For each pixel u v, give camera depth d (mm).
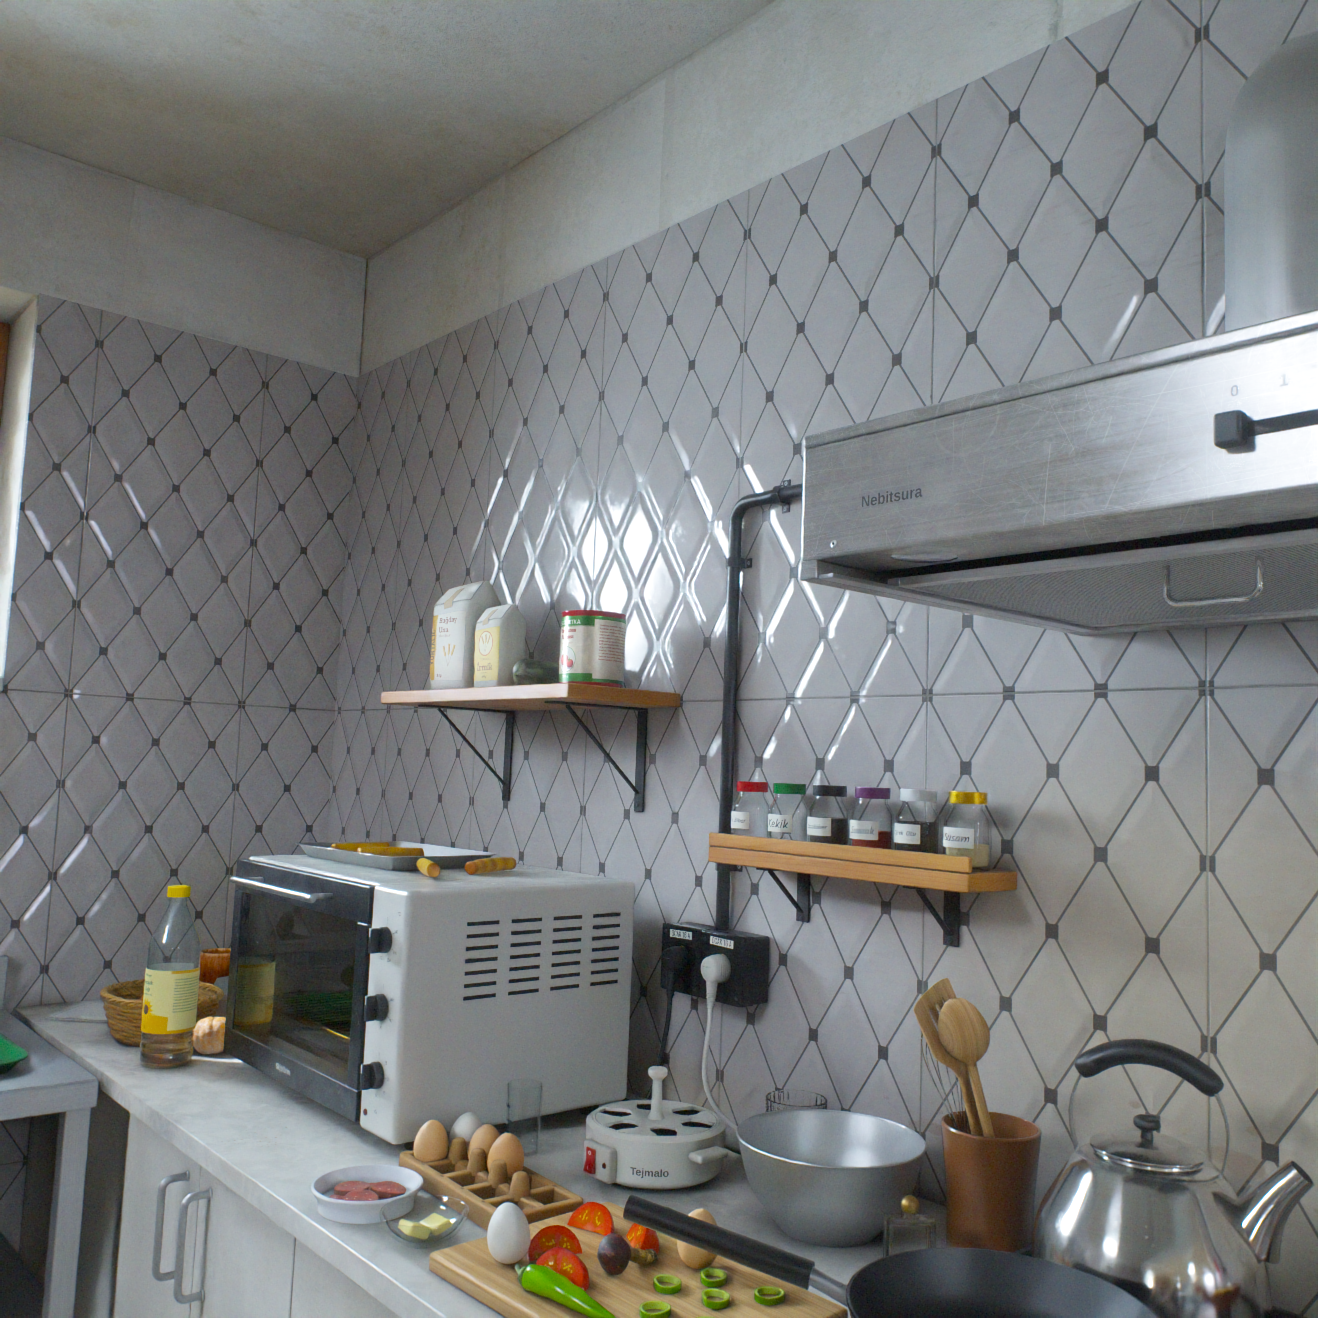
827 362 1675
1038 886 1352
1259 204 1015
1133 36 1362
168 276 2550
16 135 2345
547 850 2067
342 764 2685
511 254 2369
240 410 2626
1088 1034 1290
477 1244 1195
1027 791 1374
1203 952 1206
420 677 2456
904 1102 1461
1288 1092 1134
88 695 2390
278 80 2118
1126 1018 1260
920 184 1578
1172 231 1304
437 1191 1359
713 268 1879
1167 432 794
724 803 1716
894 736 1525
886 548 967
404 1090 1491
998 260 1473
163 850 2472
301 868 1784
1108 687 1311
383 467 2670
